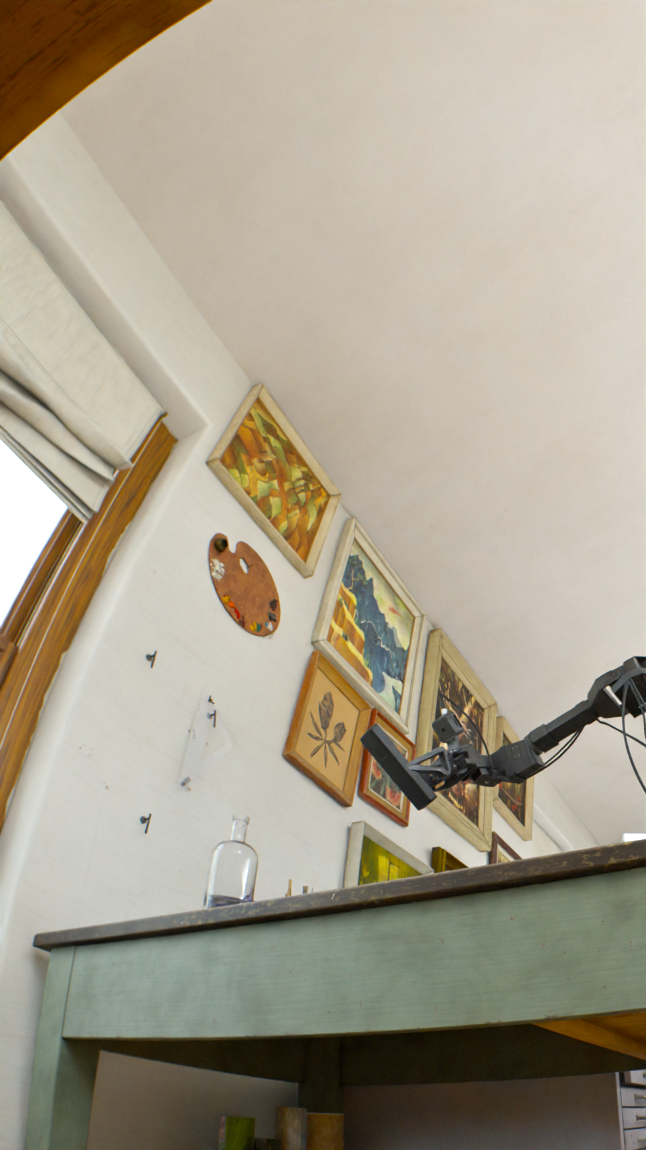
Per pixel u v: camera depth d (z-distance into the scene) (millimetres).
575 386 2158
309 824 2036
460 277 1744
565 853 826
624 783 4828
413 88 1193
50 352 1144
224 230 1424
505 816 3692
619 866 811
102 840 1249
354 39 1027
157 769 1445
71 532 1394
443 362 2006
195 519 1647
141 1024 886
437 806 2853
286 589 2071
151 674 1455
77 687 1232
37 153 874
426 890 847
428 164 1405
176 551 1568
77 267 1147
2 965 947
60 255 1097
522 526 2717
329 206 1455
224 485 1775
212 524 1721
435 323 1873
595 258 1741
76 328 1214
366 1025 805
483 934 825
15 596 1237
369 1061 1676
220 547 1720
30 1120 855
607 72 1224
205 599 1677
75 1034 910
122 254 1272
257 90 1081
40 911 1059
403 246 1620
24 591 1252
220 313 1660
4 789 1110
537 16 1058
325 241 1550
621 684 1180
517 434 2312
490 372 2069
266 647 1939
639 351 2054
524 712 3944
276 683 1970
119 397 1399
